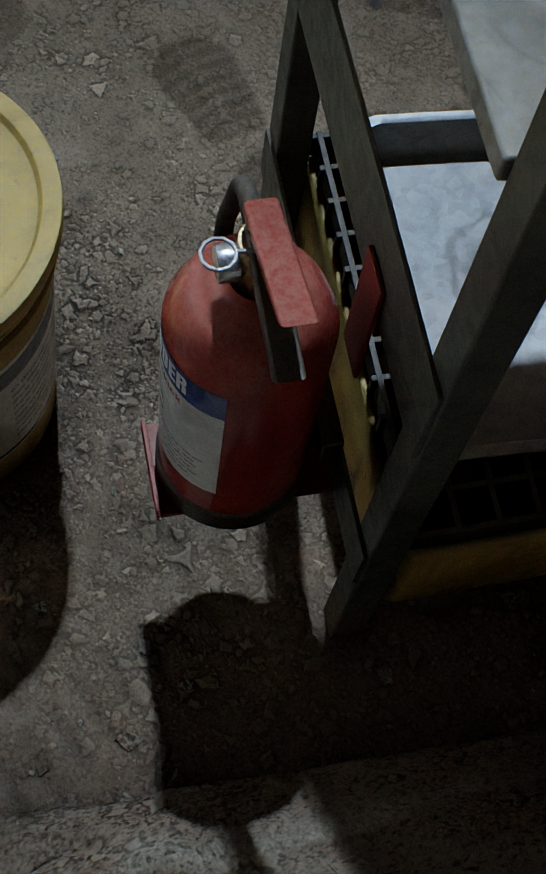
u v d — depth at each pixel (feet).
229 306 3.108
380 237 3.137
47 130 5.380
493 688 4.647
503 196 2.312
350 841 3.927
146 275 5.158
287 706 4.562
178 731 4.499
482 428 4.031
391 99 5.581
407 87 5.613
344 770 4.374
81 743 4.453
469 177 4.378
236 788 4.314
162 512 4.024
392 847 3.859
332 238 4.387
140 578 4.694
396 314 3.096
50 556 4.695
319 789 4.262
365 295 3.304
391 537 3.686
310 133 4.281
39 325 4.085
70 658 4.563
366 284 3.277
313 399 3.395
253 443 3.449
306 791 4.250
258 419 3.311
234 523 3.973
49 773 4.404
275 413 3.300
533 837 3.759
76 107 5.435
